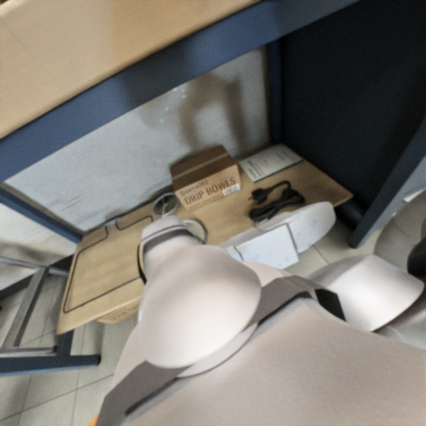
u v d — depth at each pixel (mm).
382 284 118
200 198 839
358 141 554
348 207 674
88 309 736
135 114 753
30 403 788
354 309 118
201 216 849
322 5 145
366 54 422
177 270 59
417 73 353
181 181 800
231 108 863
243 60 733
